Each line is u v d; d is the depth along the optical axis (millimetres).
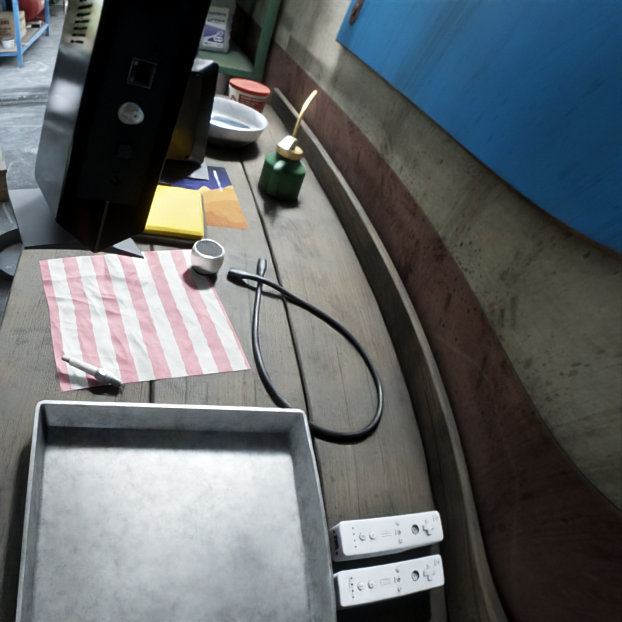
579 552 268
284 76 925
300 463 436
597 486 262
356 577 359
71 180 241
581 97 292
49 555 397
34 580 384
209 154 786
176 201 646
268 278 595
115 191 254
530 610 293
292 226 669
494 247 350
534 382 306
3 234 1808
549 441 290
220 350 523
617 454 256
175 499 427
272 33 972
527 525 301
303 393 499
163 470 442
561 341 287
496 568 325
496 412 351
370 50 528
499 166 332
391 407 491
